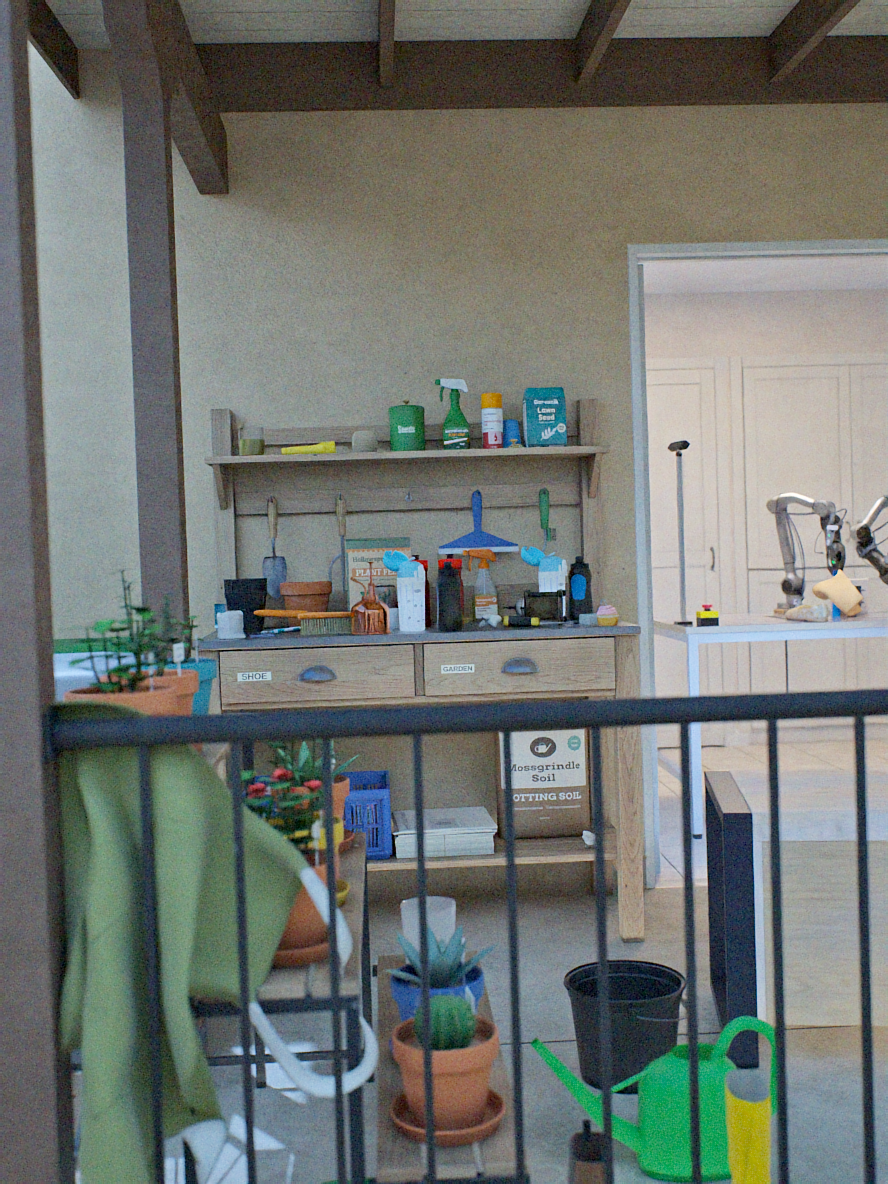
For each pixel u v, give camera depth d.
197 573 3.926
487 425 3.802
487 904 3.904
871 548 5.306
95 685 1.803
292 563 3.941
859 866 1.658
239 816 1.612
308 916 1.793
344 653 3.399
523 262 3.953
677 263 6.003
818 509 5.246
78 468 3.899
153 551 2.716
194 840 1.614
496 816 3.995
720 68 3.929
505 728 1.619
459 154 3.934
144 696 1.743
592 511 3.918
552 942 3.507
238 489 3.926
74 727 1.589
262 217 3.908
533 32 3.841
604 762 3.941
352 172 3.918
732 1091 1.983
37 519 1.581
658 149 3.966
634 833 3.470
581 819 3.758
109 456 3.903
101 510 3.906
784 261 6.036
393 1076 2.016
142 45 2.591
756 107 3.978
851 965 2.577
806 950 2.587
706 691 6.768
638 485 3.990
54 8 3.541
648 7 3.668
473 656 3.418
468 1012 1.827
